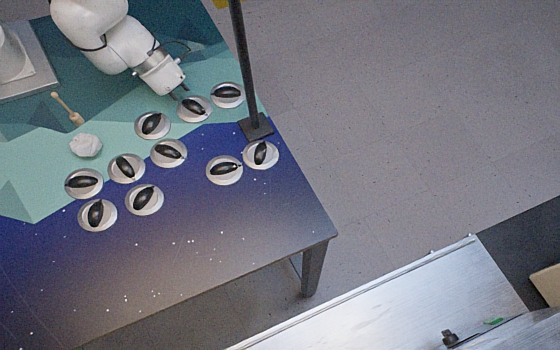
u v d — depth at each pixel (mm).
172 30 1096
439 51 2163
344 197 1905
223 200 962
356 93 2071
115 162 972
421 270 890
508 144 2016
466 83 2111
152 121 989
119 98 1030
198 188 968
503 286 887
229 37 2142
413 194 1922
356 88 2080
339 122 2020
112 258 913
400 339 846
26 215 935
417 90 2089
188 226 940
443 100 2077
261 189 973
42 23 1086
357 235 1853
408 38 2181
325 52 2136
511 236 921
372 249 1836
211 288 903
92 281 897
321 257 1152
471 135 2024
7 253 908
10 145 983
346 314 857
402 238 1857
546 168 1985
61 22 796
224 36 2142
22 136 991
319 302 1759
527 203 1928
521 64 2157
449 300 874
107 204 941
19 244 915
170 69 952
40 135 993
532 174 1973
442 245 1854
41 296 884
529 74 2140
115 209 941
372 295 871
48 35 1076
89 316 875
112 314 878
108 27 835
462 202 1919
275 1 2220
